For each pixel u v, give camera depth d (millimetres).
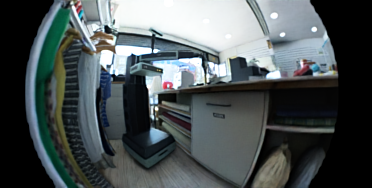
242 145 408
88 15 386
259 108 349
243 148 398
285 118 236
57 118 101
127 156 826
